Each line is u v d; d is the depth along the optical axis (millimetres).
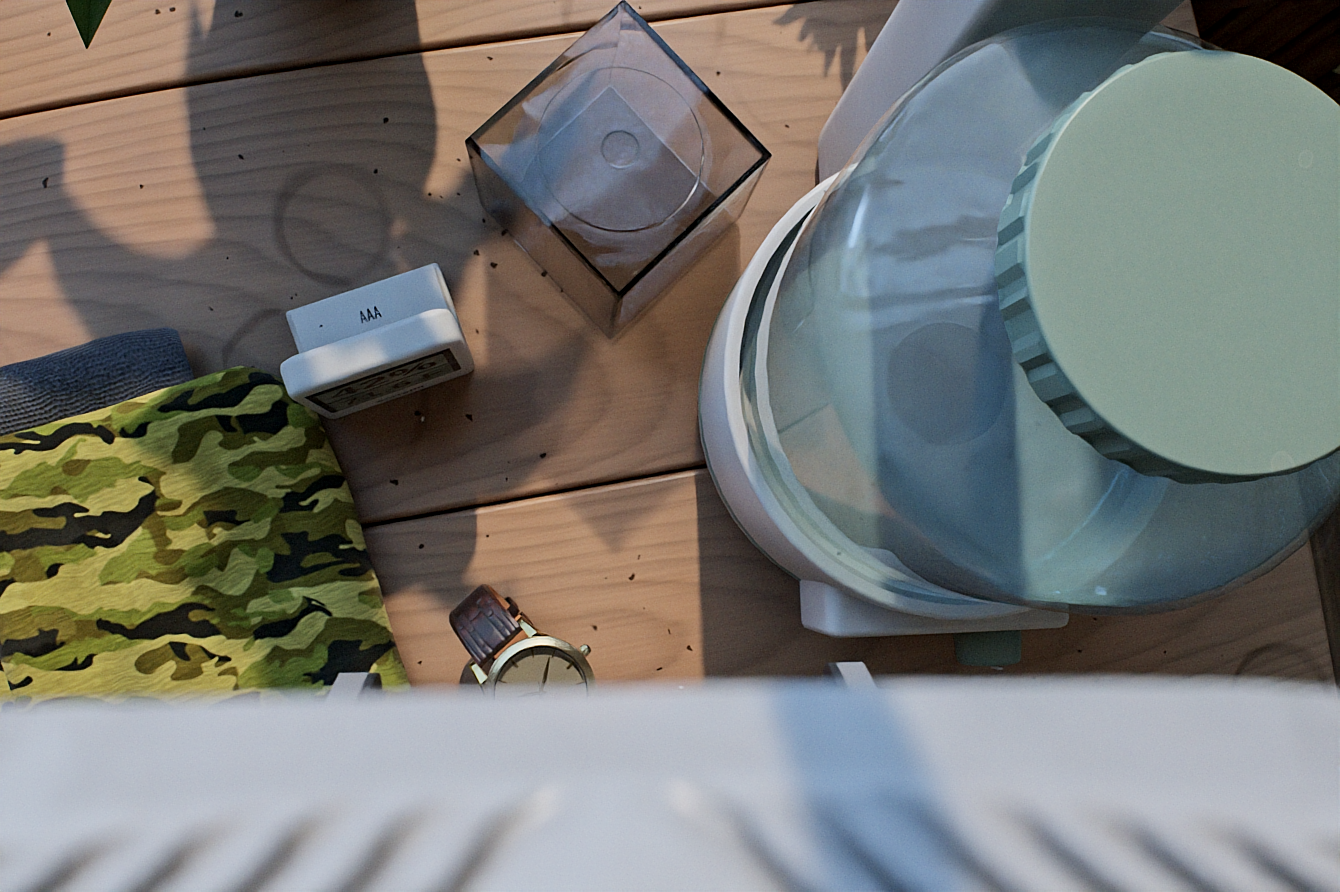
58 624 413
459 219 476
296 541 434
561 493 473
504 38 487
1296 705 52
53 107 466
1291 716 51
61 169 461
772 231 393
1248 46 676
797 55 498
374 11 480
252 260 466
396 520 477
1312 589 502
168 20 471
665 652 470
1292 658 498
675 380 480
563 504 471
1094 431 234
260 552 432
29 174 460
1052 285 228
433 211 476
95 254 460
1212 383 230
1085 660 488
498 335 474
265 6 475
